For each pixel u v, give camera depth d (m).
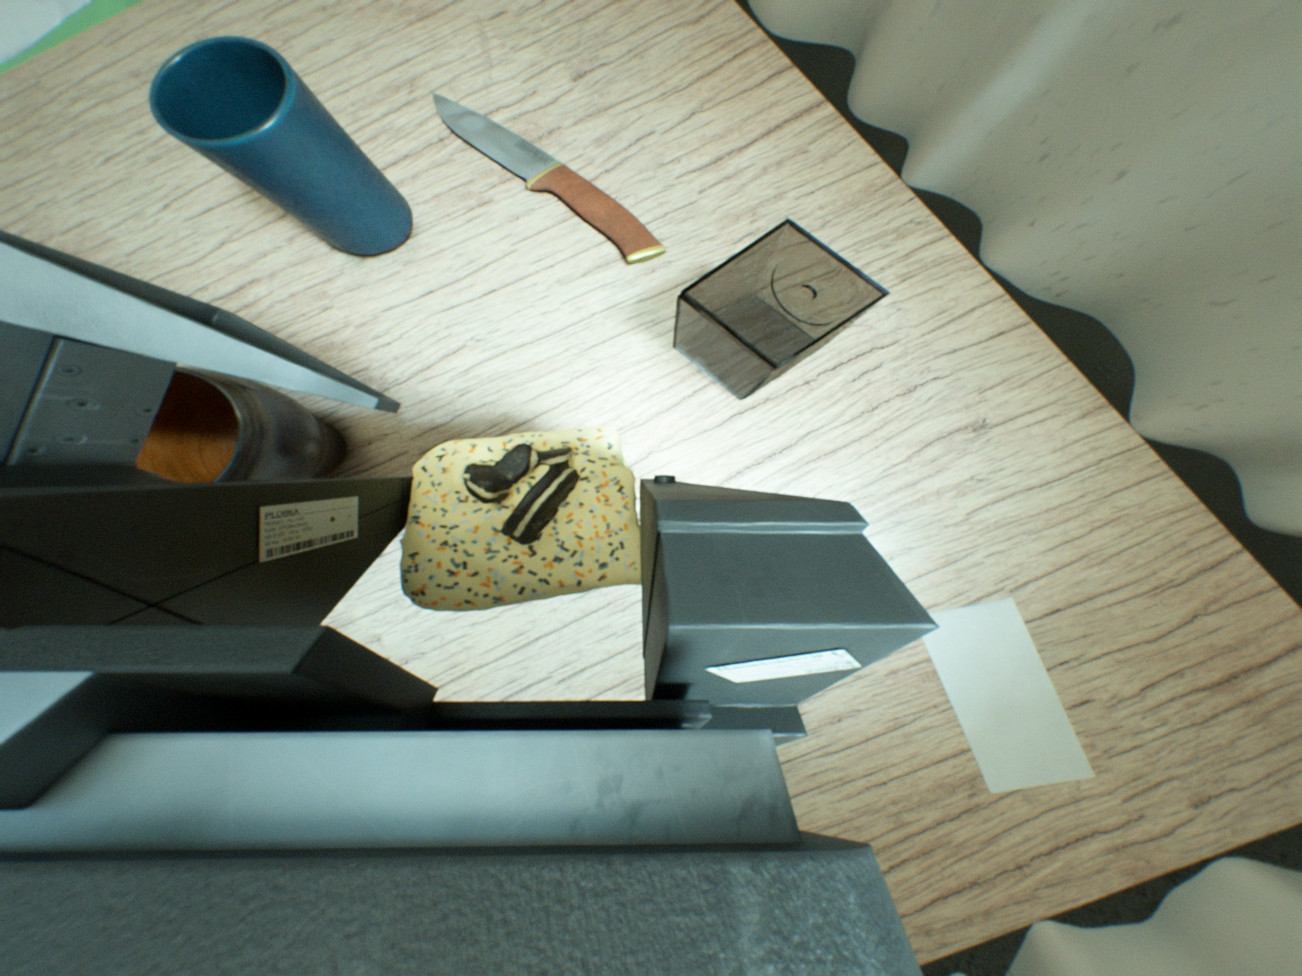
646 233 0.263
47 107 0.311
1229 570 0.234
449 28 0.291
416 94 0.290
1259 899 0.207
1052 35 0.171
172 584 0.060
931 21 0.205
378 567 0.270
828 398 0.256
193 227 0.296
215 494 0.066
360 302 0.283
